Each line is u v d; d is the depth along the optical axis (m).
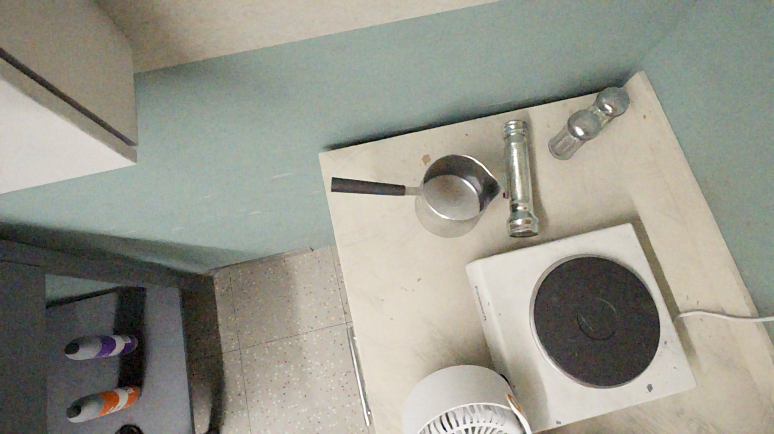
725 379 0.625
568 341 0.574
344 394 1.444
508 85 0.698
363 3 0.445
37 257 0.816
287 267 1.567
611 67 0.725
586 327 0.581
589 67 0.705
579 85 0.764
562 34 0.590
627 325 0.580
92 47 0.342
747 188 0.581
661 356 0.580
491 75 0.653
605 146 0.732
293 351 1.483
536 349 0.582
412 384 0.622
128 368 1.297
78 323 1.335
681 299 0.659
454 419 0.533
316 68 0.531
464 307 0.654
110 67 0.364
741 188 0.591
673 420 0.609
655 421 0.609
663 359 0.579
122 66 0.385
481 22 0.522
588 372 0.562
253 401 1.437
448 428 0.478
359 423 1.419
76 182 0.663
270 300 1.533
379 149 0.729
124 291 1.364
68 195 0.698
